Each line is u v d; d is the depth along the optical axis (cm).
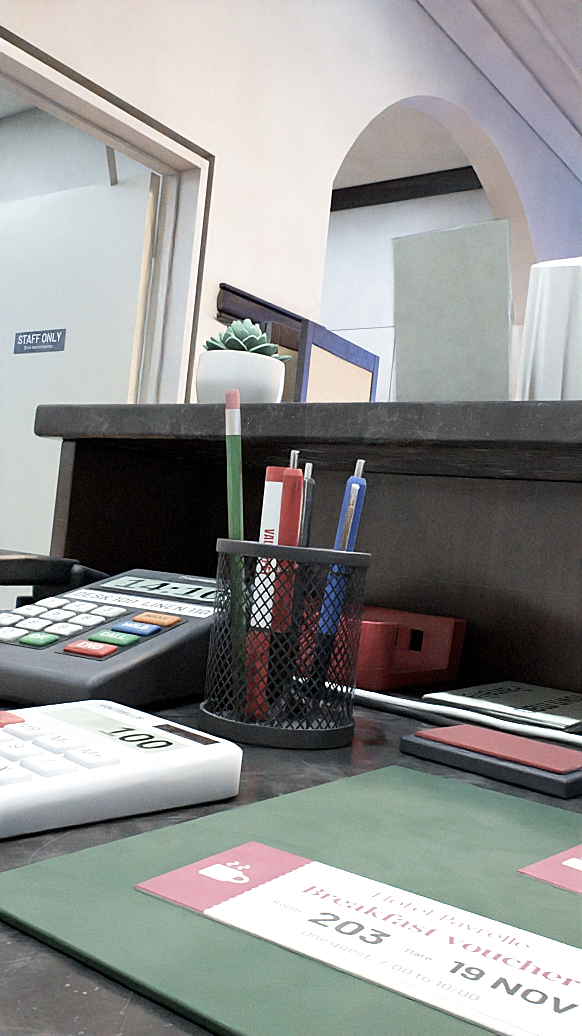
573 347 63.8
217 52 272.8
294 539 45.4
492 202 458.3
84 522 84.9
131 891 24.9
